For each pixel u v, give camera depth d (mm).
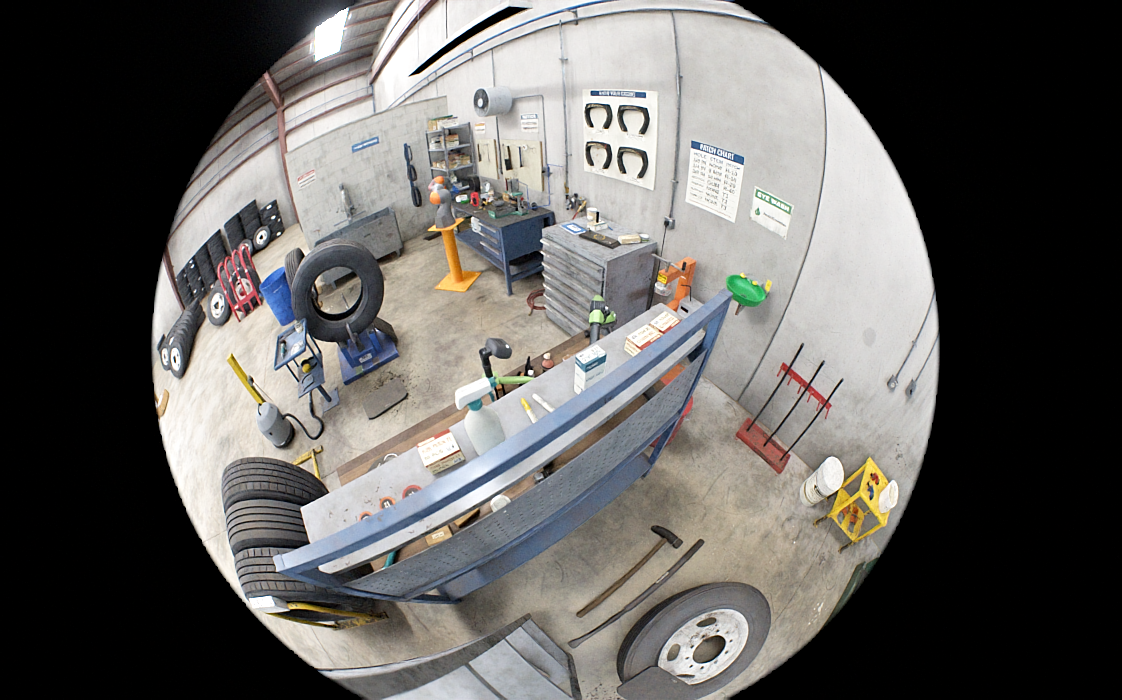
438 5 2099
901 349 734
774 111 912
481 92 2527
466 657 313
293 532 872
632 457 1255
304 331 2018
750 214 1531
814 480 1437
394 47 4067
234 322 3954
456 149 4421
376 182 4062
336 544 401
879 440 976
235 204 6155
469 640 1138
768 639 725
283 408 2417
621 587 1411
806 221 1186
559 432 630
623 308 2546
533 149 2908
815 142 802
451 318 3316
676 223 2100
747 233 1628
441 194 2981
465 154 4094
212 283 6372
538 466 784
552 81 2138
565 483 906
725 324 2142
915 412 588
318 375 2209
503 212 3152
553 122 2496
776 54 525
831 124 594
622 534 1683
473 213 3347
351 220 4095
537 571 1535
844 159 674
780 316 1669
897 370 790
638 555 1561
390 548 590
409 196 4621
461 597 1255
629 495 1881
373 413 2385
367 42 4656
